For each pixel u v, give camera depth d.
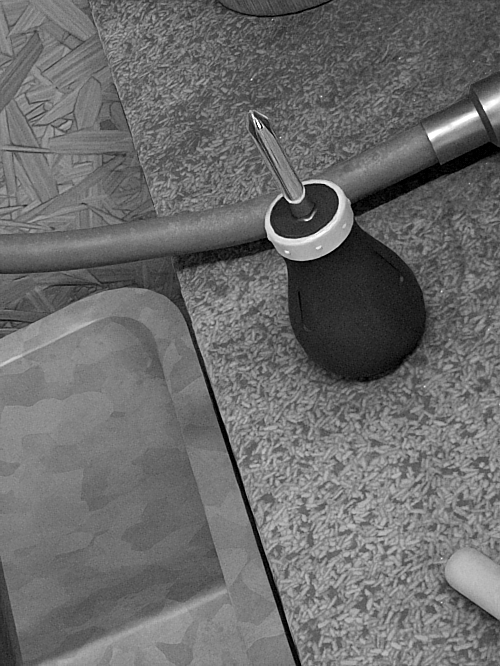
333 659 0.445
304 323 0.487
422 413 0.481
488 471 0.460
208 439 0.697
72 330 0.770
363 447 0.483
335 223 0.461
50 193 0.797
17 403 0.794
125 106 0.622
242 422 0.507
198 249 0.543
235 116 0.593
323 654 0.447
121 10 0.658
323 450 0.488
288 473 0.488
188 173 0.585
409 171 0.525
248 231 0.535
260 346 0.522
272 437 0.499
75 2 0.730
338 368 0.491
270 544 0.476
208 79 0.611
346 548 0.464
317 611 0.456
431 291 0.507
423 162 0.523
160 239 0.542
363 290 0.475
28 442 0.813
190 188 0.580
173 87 0.616
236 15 0.627
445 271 0.510
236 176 0.574
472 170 0.530
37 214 0.804
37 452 0.819
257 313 0.531
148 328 0.750
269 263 0.542
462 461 0.466
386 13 0.592
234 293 0.541
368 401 0.492
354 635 0.447
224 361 0.525
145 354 0.782
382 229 0.531
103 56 0.751
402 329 0.484
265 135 0.444
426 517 0.460
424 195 0.532
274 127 0.581
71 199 0.802
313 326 0.484
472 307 0.497
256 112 0.442
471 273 0.505
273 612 0.633
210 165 0.582
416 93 0.562
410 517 0.462
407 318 0.484
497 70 0.552
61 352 0.777
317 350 0.489
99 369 0.789
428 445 0.474
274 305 0.530
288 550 0.472
